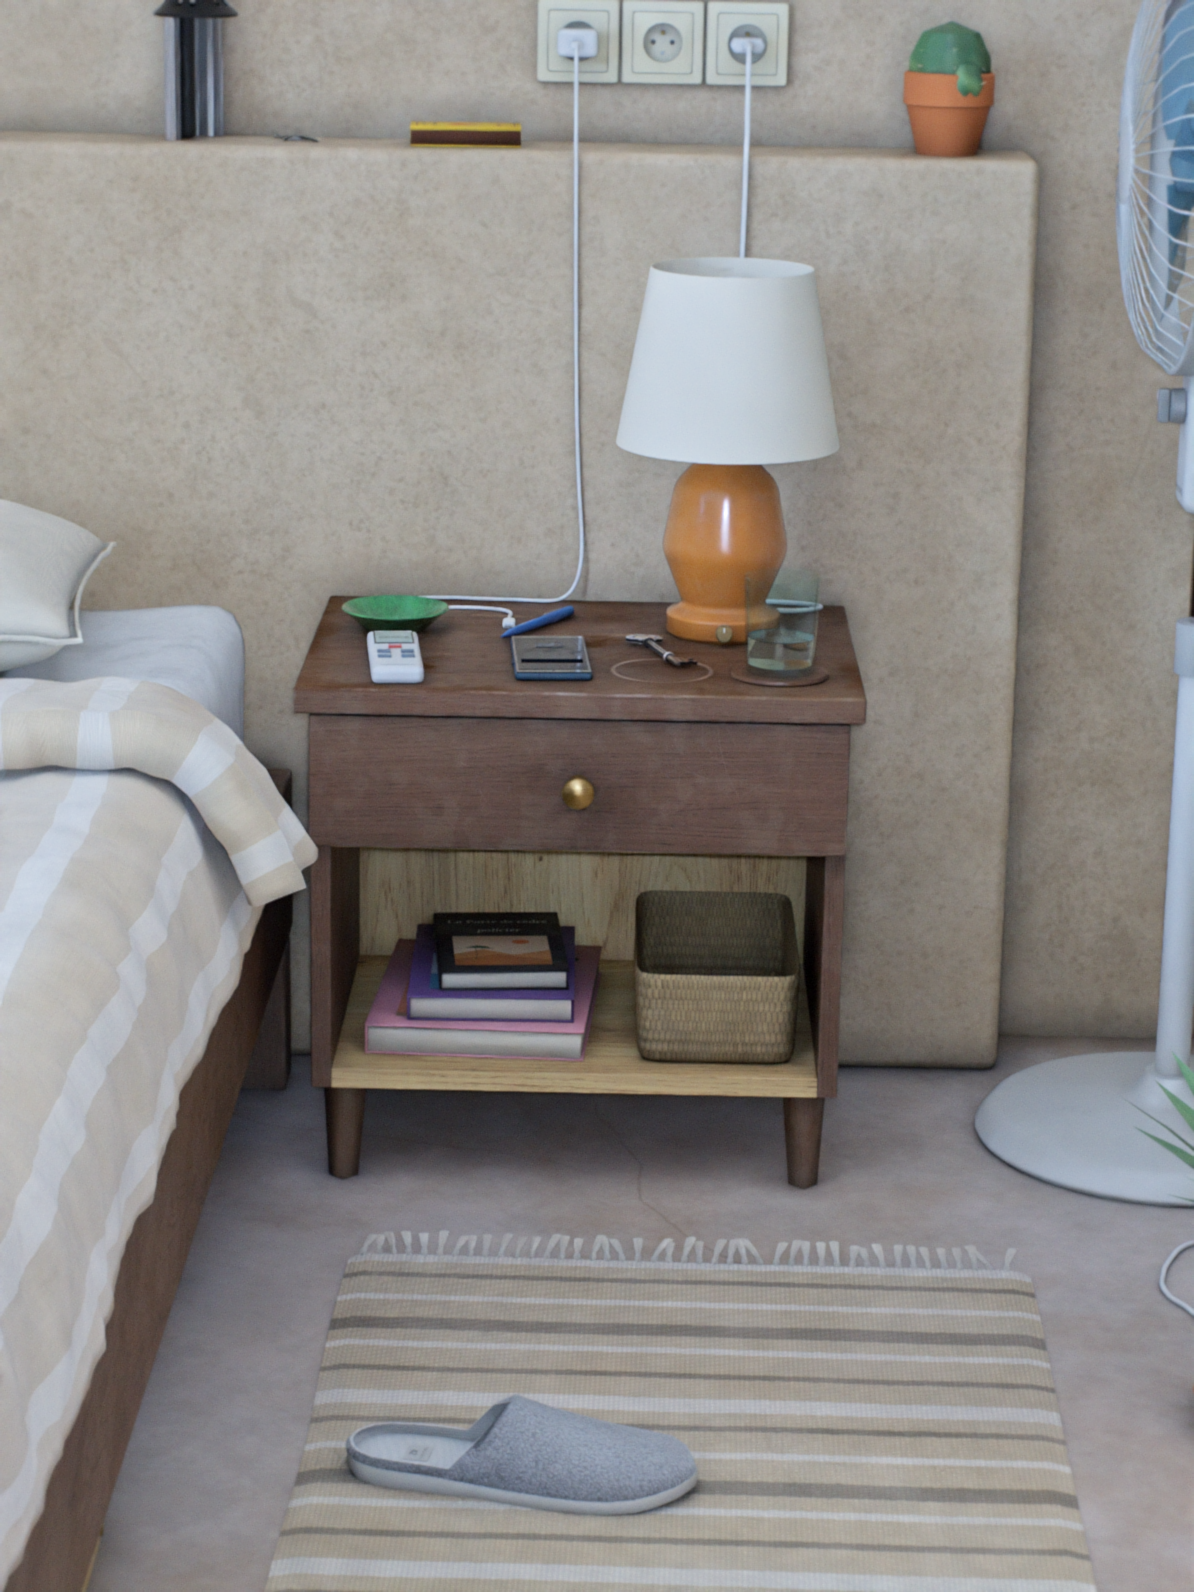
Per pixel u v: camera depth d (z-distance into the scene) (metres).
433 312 3.611
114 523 3.673
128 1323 2.572
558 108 3.674
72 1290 2.156
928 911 3.772
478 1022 3.490
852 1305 3.213
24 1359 2.053
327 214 3.586
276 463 3.654
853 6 3.643
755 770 3.338
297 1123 3.637
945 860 3.757
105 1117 2.358
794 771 3.338
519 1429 2.829
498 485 3.657
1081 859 3.880
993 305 3.602
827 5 3.643
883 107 3.670
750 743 3.331
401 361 3.625
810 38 3.652
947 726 3.719
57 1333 2.107
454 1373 3.061
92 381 3.634
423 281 3.603
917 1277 3.276
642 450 3.438
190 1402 3.008
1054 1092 3.659
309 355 3.624
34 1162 2.163
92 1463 2.410
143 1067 2.479
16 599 3.216
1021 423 3.635
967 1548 2.773
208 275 3.604
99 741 2.857
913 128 3.602
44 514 3.511
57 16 3.656
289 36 3.658
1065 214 3.696
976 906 3.770
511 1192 3.469
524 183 3.576
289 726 3.727
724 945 3.716
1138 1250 3.358
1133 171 3.347
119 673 3.336
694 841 3.357
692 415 3.403
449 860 3.754
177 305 3.613
